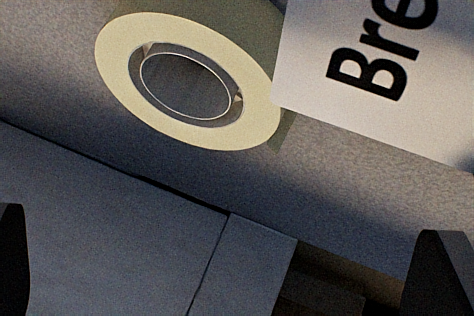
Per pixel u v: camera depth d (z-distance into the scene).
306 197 0.251
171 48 0.179
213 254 0.273
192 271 0.267
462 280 0.102
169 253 0.269
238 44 0.167
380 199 0.234
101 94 0.244
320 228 0.265
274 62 0.175
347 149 0.218
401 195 0.228
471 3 0.093
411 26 0.101
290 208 0.261
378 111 0.119
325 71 0.116
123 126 0.256
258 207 0.269
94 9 0.206
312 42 0.111
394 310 2.090
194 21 0.165
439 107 0.113
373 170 0.222
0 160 0.277
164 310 0.257
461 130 0.115
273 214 0.270
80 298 0.254
